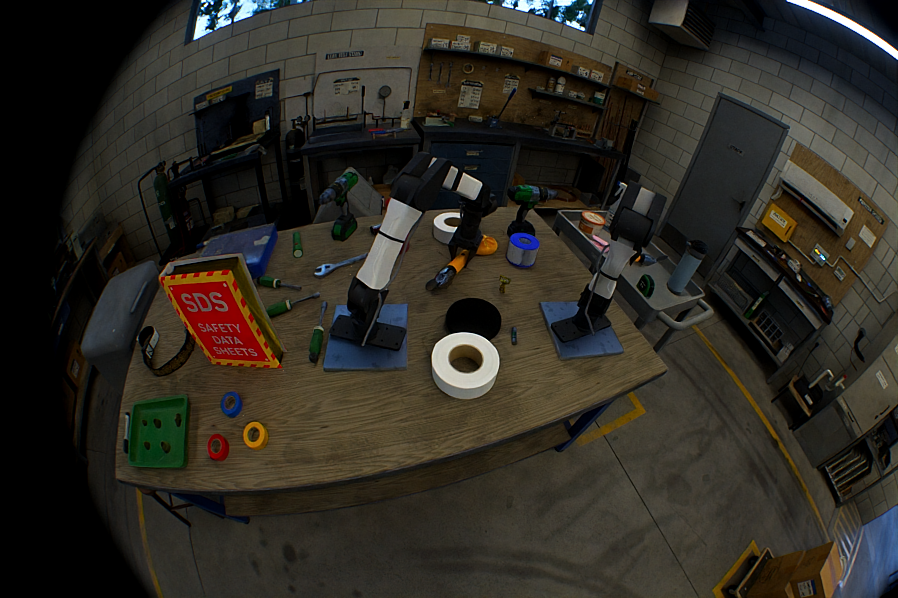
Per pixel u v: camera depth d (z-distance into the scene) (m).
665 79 2.709
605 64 2.487
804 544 0.891
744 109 1.995
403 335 0.705
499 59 2.150
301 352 0.618
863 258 1.234
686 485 1.314
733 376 2.020
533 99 2.603
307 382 0.570
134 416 0.240
